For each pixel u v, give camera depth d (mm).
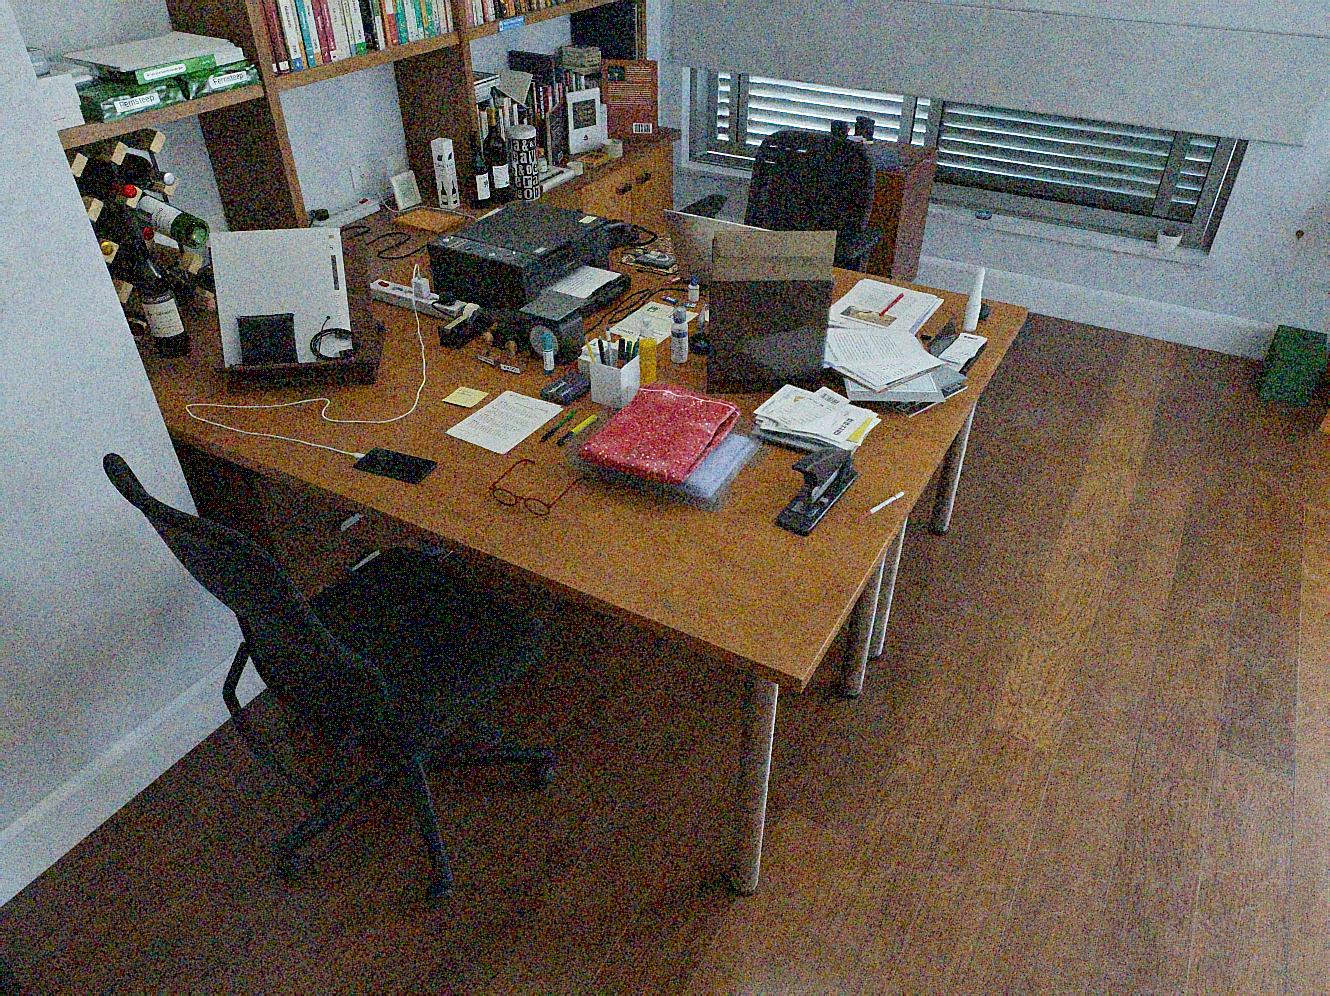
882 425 2032
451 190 3102
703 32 4269
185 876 1978
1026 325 4093
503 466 1900
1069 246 3990
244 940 1868
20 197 1574
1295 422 3455
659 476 1757
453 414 2061
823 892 1954
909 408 2079
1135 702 2372
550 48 3743
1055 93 3695
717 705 2359
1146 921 1906
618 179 3641
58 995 1780
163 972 1816
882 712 2343
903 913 1918
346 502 1824
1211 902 1940
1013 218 4104
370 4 2587
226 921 1899
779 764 2215
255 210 2627
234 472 2072
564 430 2010
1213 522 2970
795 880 1976
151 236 2202
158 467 1955
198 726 2240
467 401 2103
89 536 1866
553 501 1805
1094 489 3112
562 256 2458
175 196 2558
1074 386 3664
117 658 2006
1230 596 2692
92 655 1951
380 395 2126
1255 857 2023
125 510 1918
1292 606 2659
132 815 2097
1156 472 3192
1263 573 2773
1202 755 2240
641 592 1597
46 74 1964
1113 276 3965
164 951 1849
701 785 2167
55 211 1629
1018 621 2606
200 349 2323
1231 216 3639
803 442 1942
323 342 2143
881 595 2345
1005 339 2360
